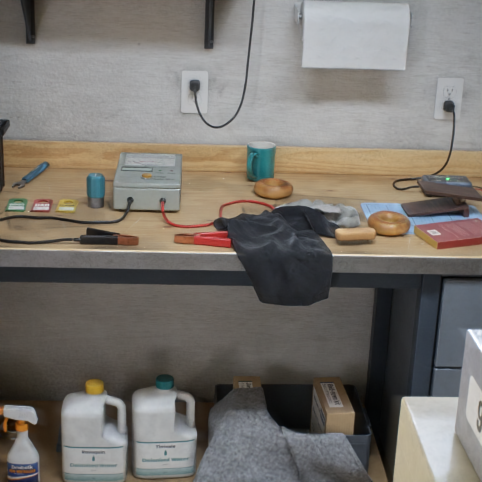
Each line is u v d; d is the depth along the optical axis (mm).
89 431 2844
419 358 2679
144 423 2873
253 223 2627
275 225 2642
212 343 3307
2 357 3293
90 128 3055
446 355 2659
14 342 3277
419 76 3043
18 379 3321
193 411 2934
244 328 3293
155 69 3005
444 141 3113
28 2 2875
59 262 2515
